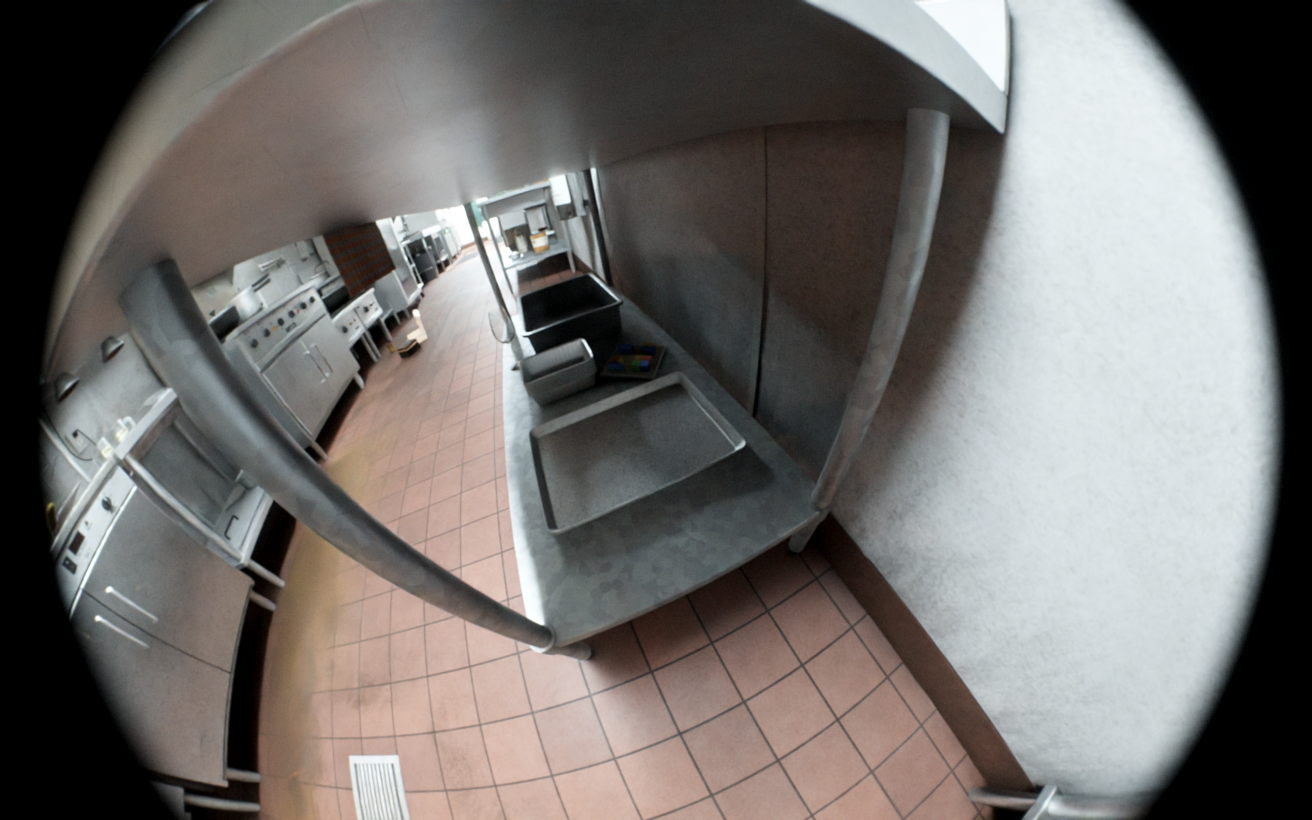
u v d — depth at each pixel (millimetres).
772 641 582
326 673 475
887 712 402
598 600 479
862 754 354
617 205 1175
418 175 229
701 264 776
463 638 627
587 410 816
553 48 80
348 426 1460
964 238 211
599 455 718
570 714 503
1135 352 75
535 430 780
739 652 577
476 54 65
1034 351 180
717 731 458
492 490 991
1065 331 141
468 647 610
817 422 589
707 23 73
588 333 1080
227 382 72
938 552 367
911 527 417
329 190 122
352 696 449
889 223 290
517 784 373
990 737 219
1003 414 234
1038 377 183
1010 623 233
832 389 517
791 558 719
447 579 248
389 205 307
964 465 302
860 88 133
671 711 501
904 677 444
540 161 495
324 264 2039
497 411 1315
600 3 53
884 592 508
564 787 379
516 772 394
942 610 365
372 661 542
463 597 263
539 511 623
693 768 405
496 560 798
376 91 55
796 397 628
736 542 529
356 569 764
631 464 688
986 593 278
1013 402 218
